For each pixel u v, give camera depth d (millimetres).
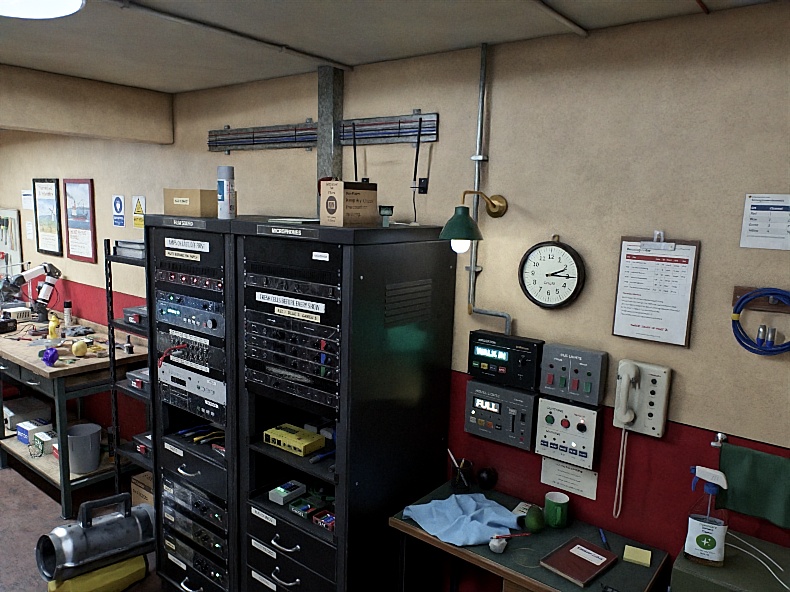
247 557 2325
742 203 1668
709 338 1758
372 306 1896
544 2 1636
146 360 3641
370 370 1929
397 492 2139
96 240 4044
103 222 3957
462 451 2353
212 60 2466
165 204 2500
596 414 1925
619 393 1896
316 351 1957
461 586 2428
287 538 2157
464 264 2254
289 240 1980
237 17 1863
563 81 1945
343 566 1971
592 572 1750
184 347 2419
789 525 1607
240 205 3046
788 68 1570
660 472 1887
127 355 3544
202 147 3193
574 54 1913
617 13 1709
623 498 1970
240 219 2266
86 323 4227
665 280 1799
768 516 1649
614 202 1886
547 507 2020
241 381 2233
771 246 1635
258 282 2104
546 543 1922
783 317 1637
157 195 3516
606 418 1977
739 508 1683
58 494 3641
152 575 2896
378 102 2425
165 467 2642
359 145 2512
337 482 1962
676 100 1744
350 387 1862
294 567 2150
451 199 2259
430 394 2230
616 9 1675
